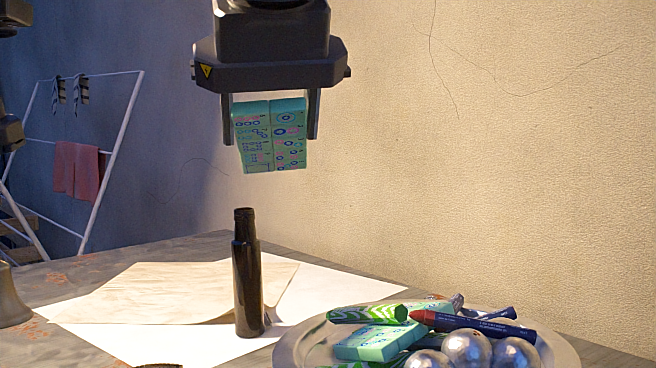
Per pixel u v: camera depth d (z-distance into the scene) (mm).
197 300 1068
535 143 940
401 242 1188
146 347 881
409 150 1144
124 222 2316
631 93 821
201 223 1829
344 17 1241
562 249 925
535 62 924
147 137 2063
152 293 1111
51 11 2712
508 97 967
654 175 810
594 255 887
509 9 948
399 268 1200
